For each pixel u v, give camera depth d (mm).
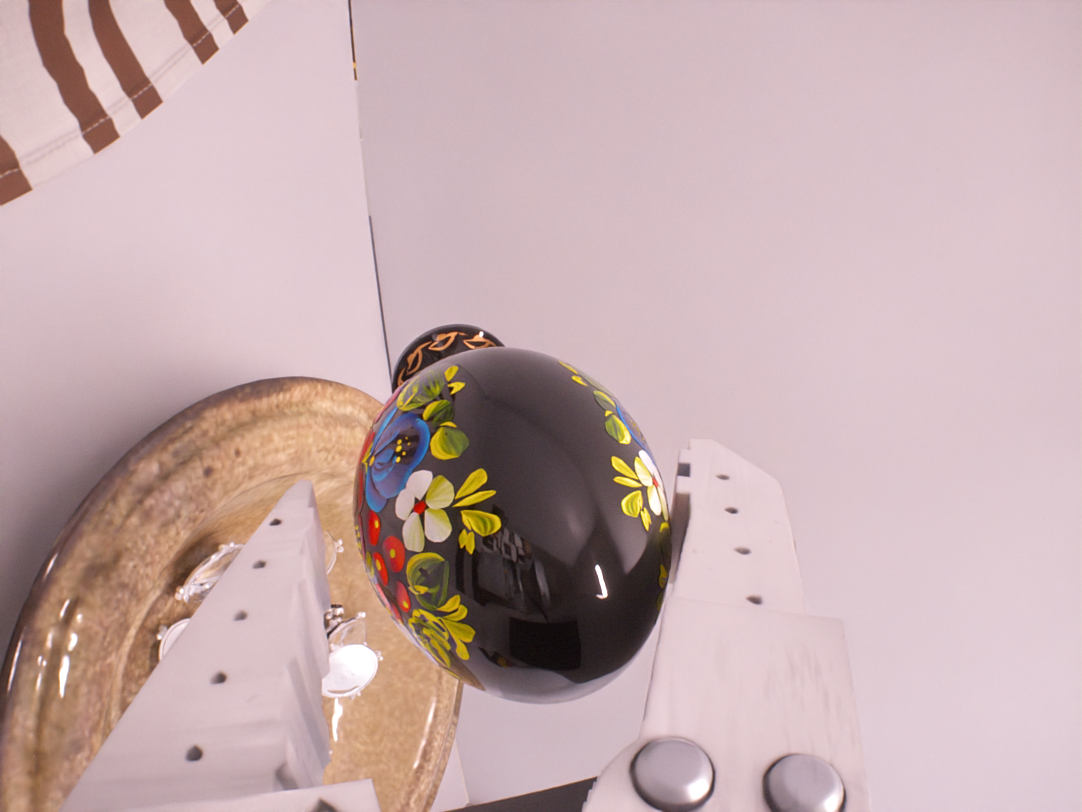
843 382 271
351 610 306
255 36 246
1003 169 221
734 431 295
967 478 261
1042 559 257
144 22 194
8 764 124
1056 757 277
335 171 304
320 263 300
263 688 63
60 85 170
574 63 271
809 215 256
